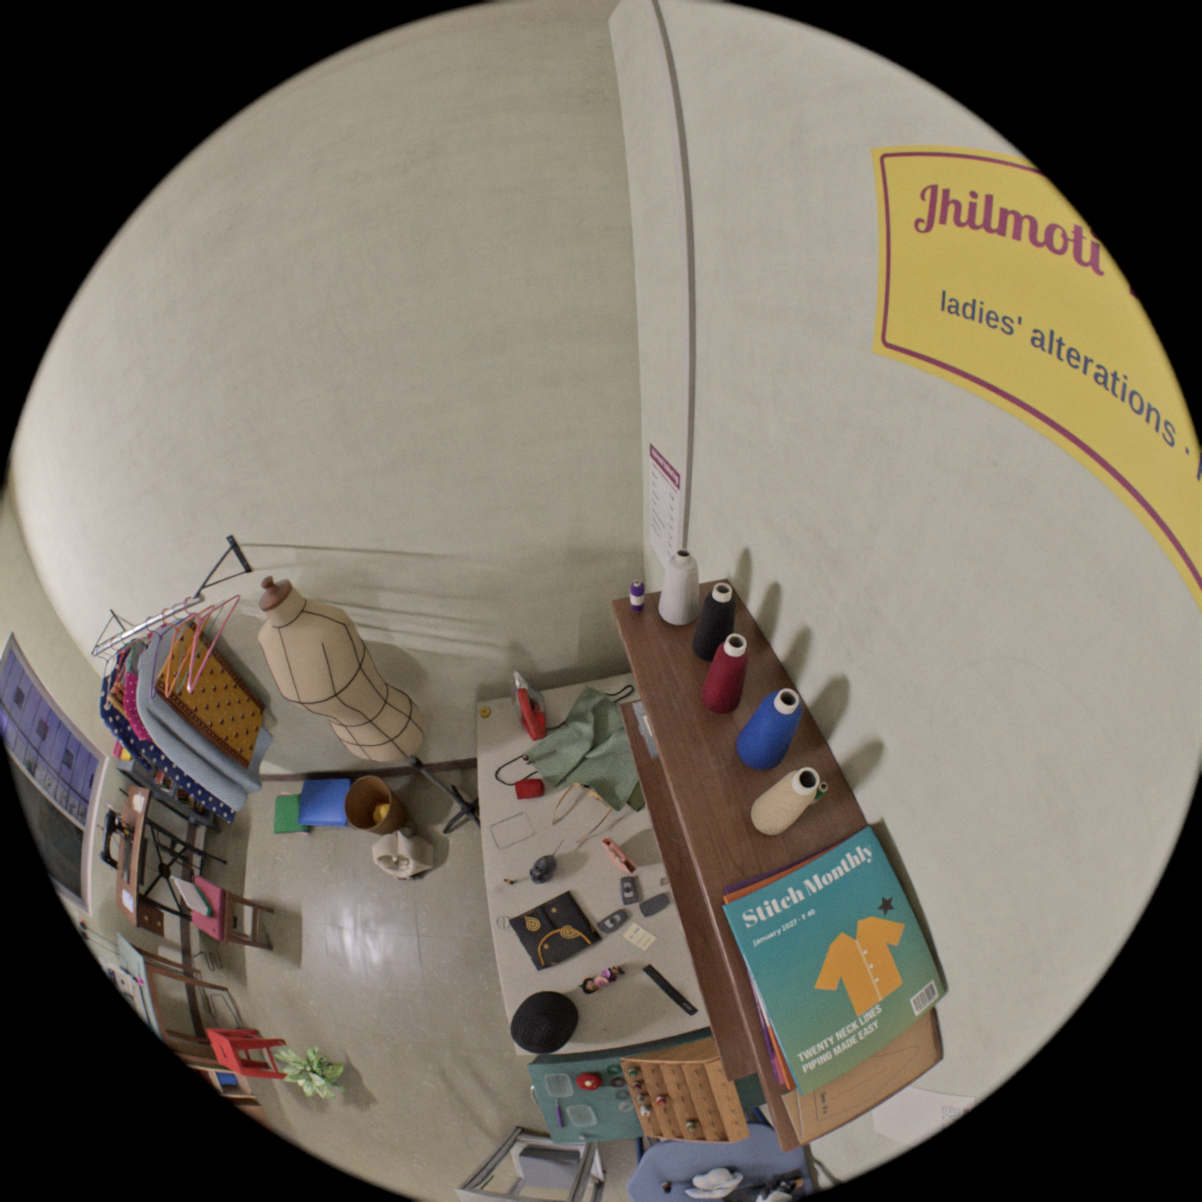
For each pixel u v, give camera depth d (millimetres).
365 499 859
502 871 905
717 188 265
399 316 586
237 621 964
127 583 647
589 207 501
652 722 440
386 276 510
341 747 1595
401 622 1162
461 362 703
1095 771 66
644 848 944
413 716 1058
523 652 1380
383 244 451
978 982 88
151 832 852
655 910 801
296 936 1050
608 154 400
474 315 635
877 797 301
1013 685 149
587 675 1550
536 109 275
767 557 477
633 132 327
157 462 503
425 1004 952
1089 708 81
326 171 239
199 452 572
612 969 673
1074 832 69
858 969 180
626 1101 361
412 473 852
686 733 426
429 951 1168
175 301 243
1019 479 124
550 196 468
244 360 490
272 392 582
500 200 453
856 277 183
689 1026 547
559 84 216
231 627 970
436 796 1779
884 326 184
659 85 168
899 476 231
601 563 1182
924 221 89
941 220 76
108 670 791
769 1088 119
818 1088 98
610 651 1477
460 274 560
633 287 656
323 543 901
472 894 1407
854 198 127
